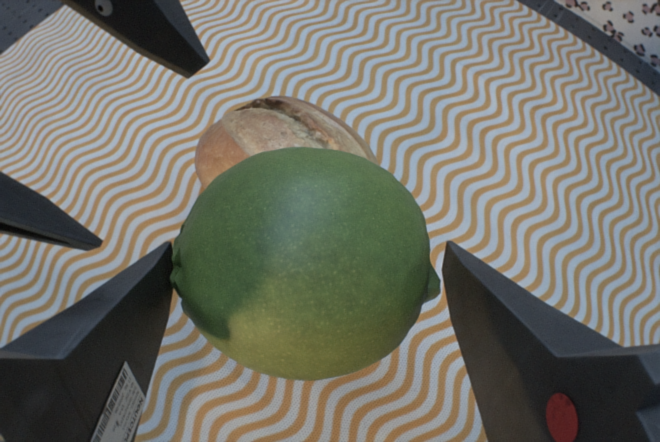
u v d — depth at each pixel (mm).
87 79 405
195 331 300
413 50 429
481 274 106
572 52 450
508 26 460
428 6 466
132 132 374
